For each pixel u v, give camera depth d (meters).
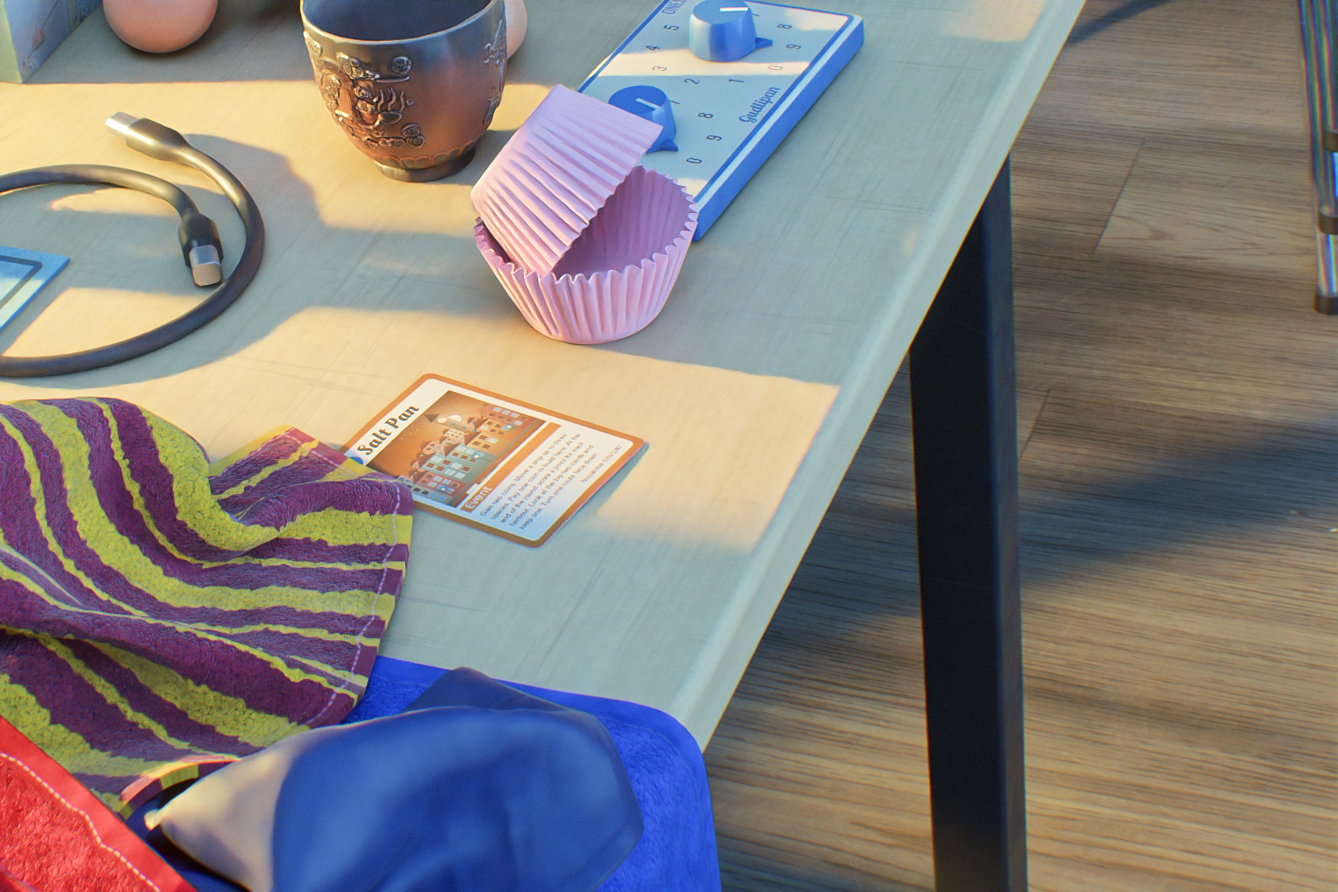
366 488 0.935
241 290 1.064
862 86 1.132
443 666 0.881
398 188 1.114
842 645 1.999
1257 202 2.380
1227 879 1.779
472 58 1.077
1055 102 2.548
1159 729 1.893
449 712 0.789
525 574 0.913
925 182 1.070
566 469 0.953
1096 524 2.071
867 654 1.989
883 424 2.199
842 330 0.999
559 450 0.962
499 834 0.800
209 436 0.995
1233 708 1.900
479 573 0.916
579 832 0.798
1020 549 2.059
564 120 0.984
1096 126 2.507
